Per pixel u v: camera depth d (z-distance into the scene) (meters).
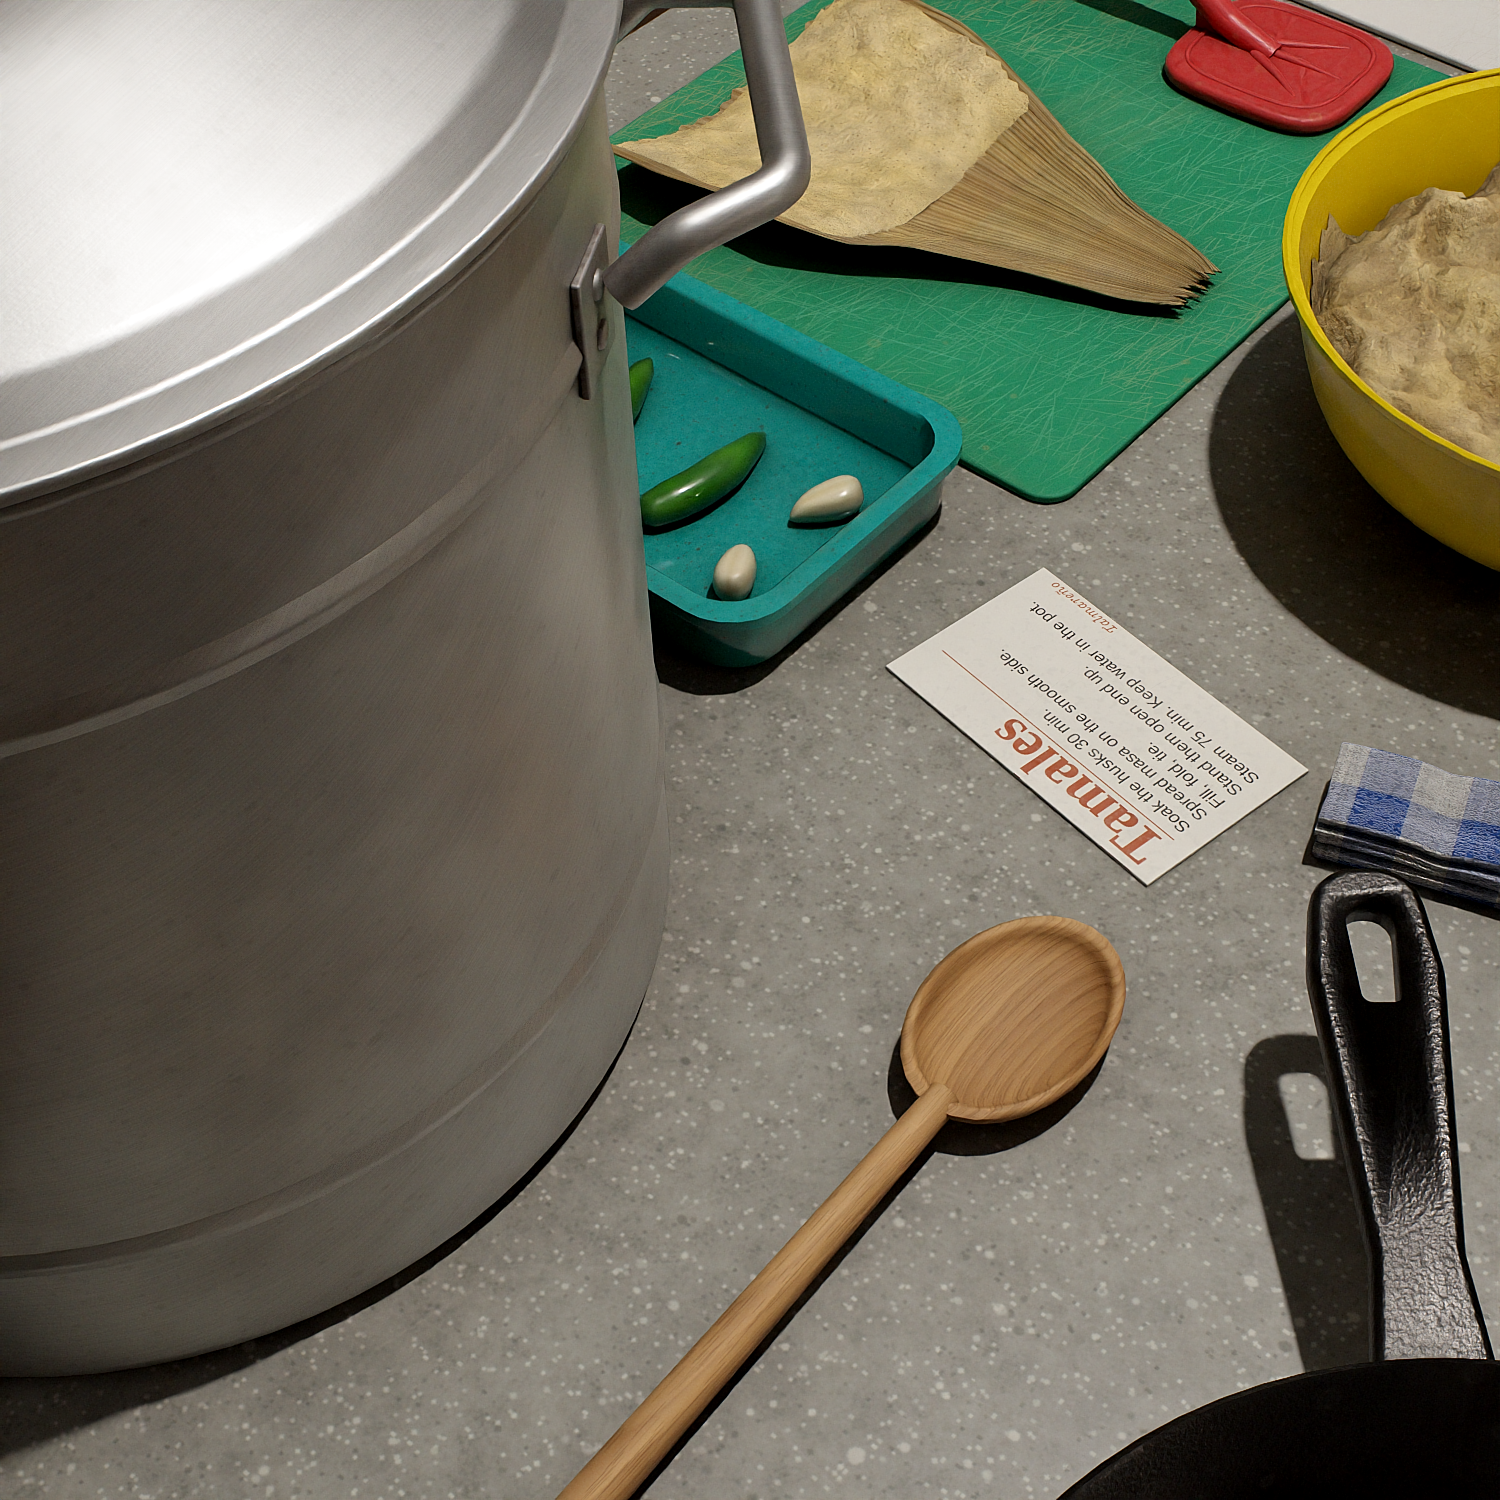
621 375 0.557
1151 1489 0.538
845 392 0.820
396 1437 0.604
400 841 0.521
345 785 0.498
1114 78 0.975
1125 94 0.968
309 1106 0.558
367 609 0.473
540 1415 0.607
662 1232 0.640
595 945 0.621
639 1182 0.650
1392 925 0.622
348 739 0.490
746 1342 0.602
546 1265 0.634
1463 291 0.777
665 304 0.858
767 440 0.837
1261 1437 0.545
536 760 0.552
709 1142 0.657
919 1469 0.594
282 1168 0.569
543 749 0.554
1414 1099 0.589
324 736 0.485
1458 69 0.979
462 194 0.447
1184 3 1.010
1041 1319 0.620
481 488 0.483
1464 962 0.689
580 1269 0.633
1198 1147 0.652
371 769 0.501
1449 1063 0.595
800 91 0.967
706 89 0.979
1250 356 0.866
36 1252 0.564
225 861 0.490
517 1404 0.609
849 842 0.725
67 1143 0.535
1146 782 0.735
